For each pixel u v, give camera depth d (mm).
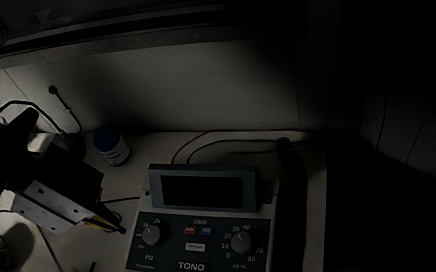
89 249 838
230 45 733
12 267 848
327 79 767
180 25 721
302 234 750
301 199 797
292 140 890
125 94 914
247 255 699
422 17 588
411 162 968
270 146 895
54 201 448
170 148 960
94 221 526
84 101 964
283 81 794
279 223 777
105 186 936
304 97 825
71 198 443
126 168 955
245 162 885
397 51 662
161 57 789
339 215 1316
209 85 842
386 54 675
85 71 861
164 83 858
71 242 859
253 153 894
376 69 713
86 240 854
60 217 476
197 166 769
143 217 800
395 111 809
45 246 859
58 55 813
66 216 473
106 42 761
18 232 910
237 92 847
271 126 932
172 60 792
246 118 921
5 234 916
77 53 800
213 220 760
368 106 812
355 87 766
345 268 1358
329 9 622
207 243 733
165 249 744
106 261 811
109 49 777
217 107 903
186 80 839
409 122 831
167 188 786
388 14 602
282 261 726
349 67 723
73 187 453
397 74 711
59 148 464
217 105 897
